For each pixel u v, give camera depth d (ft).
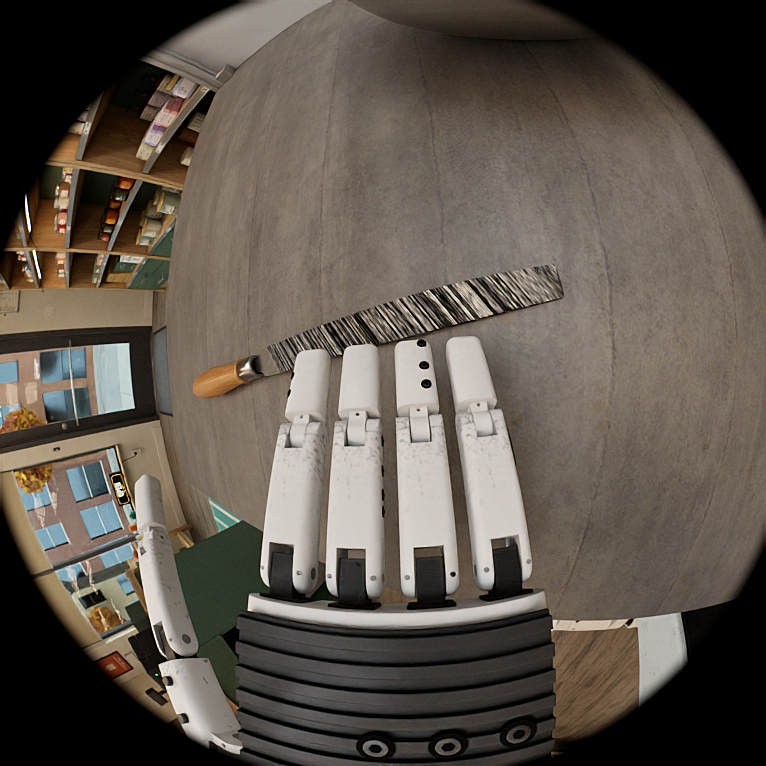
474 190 0.412
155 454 7.225
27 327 2.938
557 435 0.404
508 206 0.391
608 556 0.358
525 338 0.414
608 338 0.349
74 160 0.887
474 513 0.219
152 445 7.155
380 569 0.199
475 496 0.225
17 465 2.445
